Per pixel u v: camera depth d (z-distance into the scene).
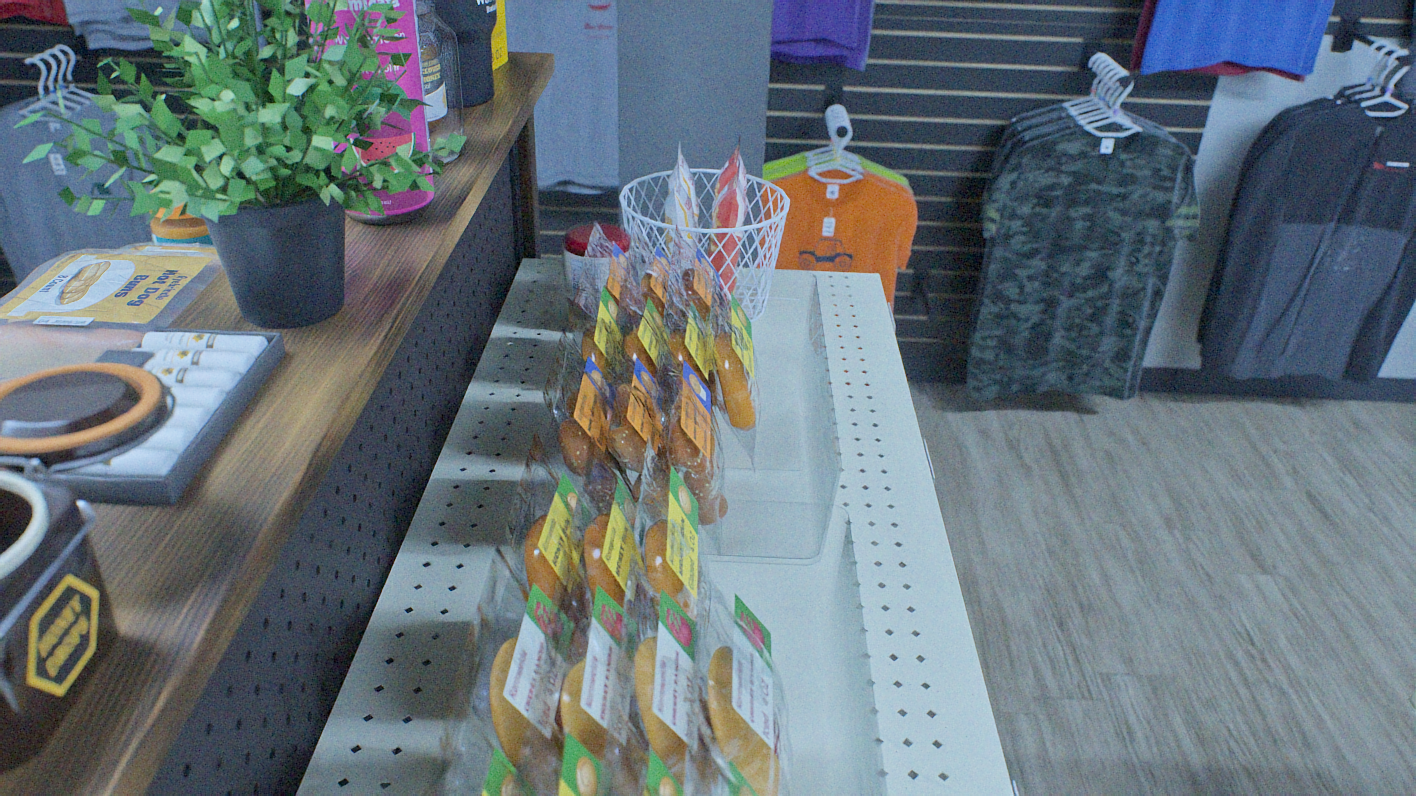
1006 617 2.540
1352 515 2.929
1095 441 3.203
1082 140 2.744
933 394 3.405
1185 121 3.000
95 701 0.410
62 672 0.392
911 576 0.841
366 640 0.761
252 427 0.572
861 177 2.824
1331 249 2.894
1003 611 2.557
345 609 0.745
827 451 0.985
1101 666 2.413
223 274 0.729
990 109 2.998
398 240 0.787
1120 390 3.117
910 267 3.247
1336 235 2.873
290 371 0.623
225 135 0.541
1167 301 3.302
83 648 0.405
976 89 2.971
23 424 0.432
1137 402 3.404
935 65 2.941
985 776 0.679
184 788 0.522
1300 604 2.613
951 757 0.691
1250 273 2.917
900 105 2.999
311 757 0.691
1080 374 3.096
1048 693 2.339
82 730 0.398
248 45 0.625
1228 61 2.743
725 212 1.117
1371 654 2.474
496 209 1.188
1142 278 2.937
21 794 0.373
